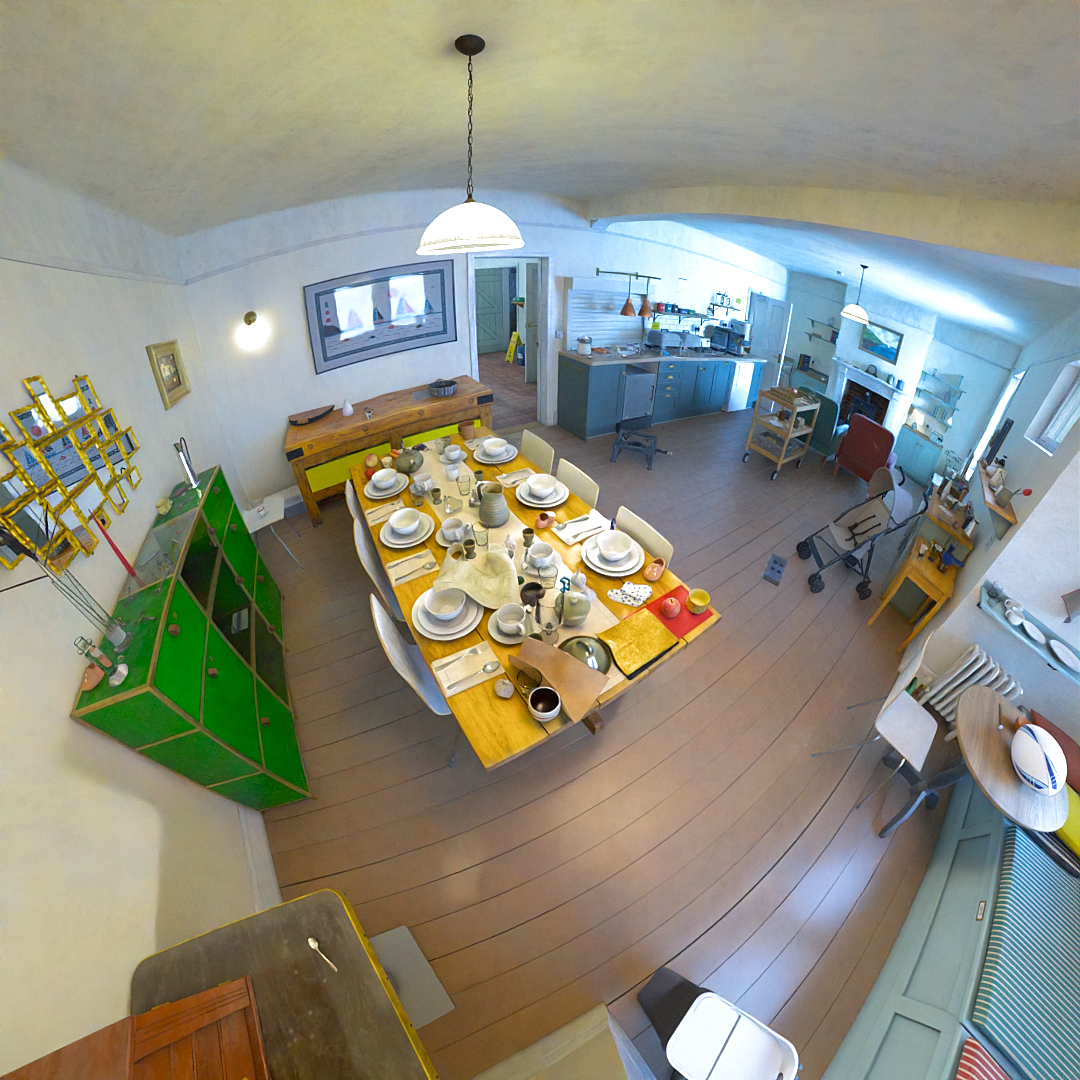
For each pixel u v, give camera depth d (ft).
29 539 1.364
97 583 2.226
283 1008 0.942
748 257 13.686
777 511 10.302
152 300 3.625
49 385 1.642
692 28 1.253
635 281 12.141
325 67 1.503
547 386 13.245
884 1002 1.350
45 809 0.876
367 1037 0.930
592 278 10.787
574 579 4.515
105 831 1.219
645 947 2.718
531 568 4.778
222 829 2.659
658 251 11.633
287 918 1.468
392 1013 1.090
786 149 2.899
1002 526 3.391
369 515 5.640
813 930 2.399
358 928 1.585
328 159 3.574
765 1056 1.004
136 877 1.238
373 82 1.922
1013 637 3.109
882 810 3.483
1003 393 7.290
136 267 2.973
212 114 1.531
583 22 1.345
